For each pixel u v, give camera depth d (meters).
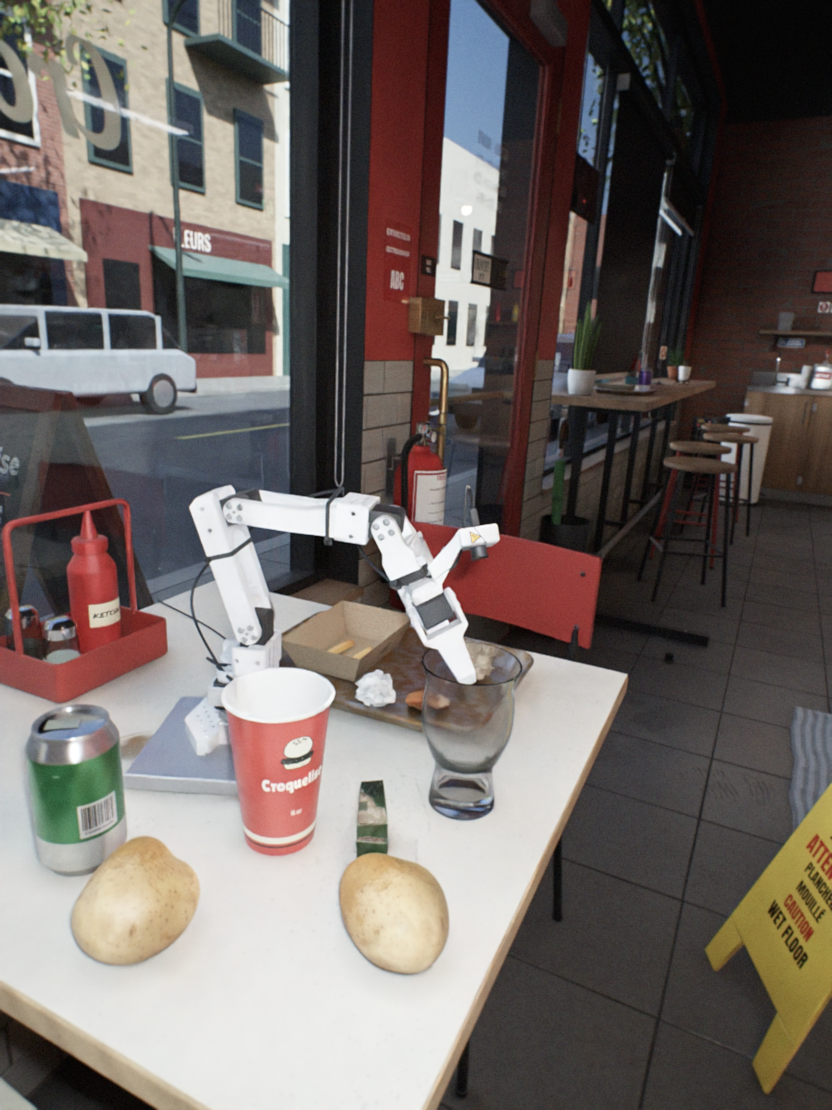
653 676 2.677
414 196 1.681
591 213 3.230
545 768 0.736
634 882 1.635
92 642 0.920
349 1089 0.413
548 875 1.643
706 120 5.722
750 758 2.162
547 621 1.345
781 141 5.885
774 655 2.918
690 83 5.155
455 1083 1.172
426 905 0.481
